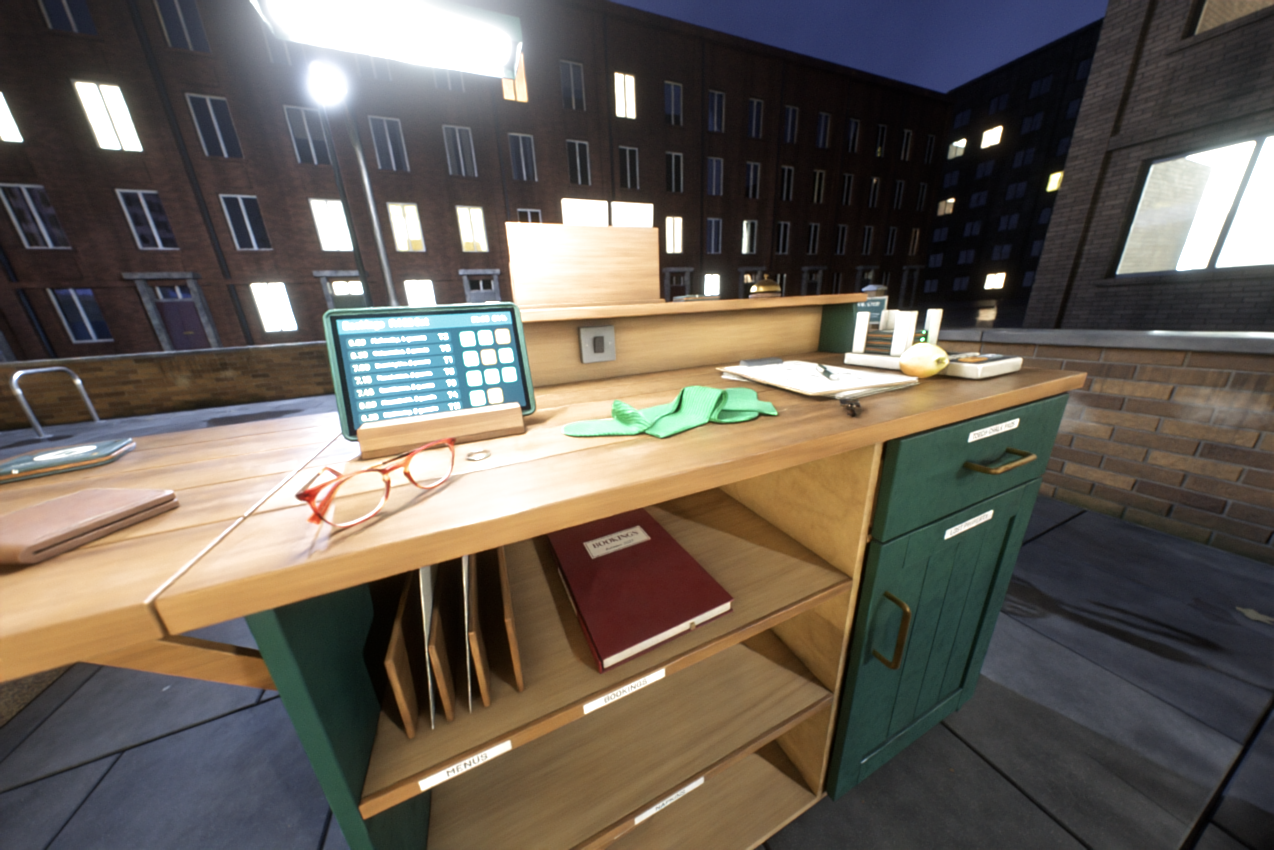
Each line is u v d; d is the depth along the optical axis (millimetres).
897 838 752
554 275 761
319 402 5464
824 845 748
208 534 297
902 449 508
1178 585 1337
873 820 779
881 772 857
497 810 530
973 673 867
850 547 580
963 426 557
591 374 890
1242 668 1041
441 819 524
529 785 556
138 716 1077
